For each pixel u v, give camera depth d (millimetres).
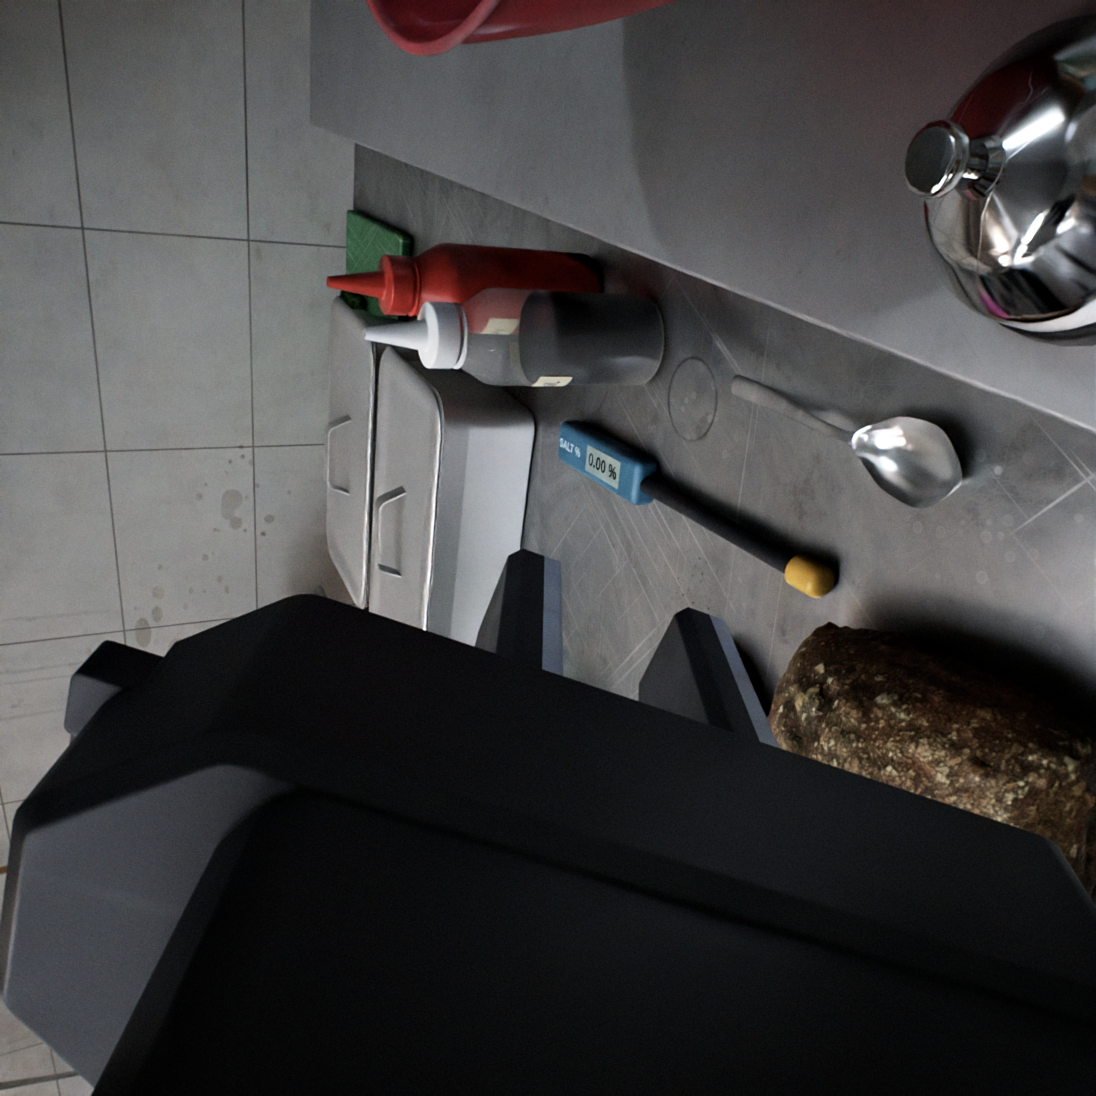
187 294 1216
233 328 1263
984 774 342
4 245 1097
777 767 95
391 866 68
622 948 70
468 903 68
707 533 588
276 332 1292
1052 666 379
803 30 350
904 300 319
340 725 75
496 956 65
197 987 56
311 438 1390
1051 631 378
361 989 59
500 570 850
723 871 78
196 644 89
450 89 670
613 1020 64
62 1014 84
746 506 549
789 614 524
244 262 1229
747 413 540
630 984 67
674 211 436
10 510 1241
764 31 369
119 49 1059
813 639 447
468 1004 61
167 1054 52
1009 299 242
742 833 83
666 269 600
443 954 63
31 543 1274
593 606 737
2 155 1056
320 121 1015
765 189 377
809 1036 69
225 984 56
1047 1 263
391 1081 54
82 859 75
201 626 1454
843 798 94
